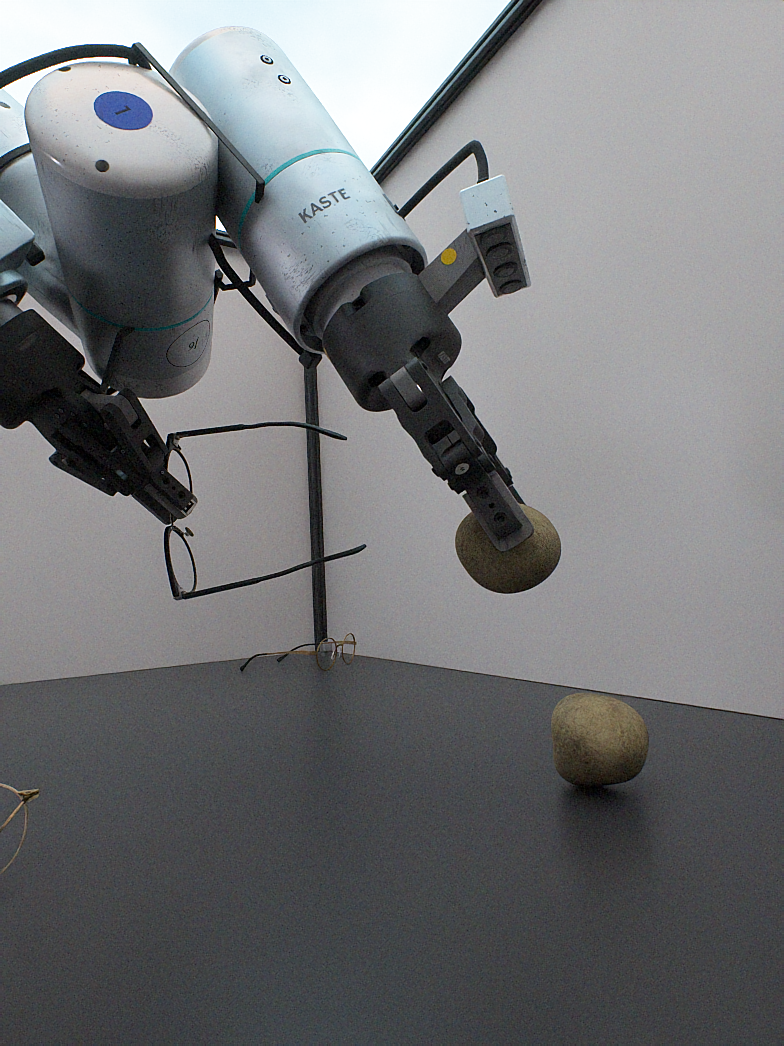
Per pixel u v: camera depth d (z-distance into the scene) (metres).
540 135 0.735
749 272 0.526
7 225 0.393
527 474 0.751
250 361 1.222
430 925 0.229
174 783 0.416
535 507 0.740
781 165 0.505
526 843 0.294
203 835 0.324
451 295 0.373
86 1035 0.180
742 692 0.529
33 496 1.006
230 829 0.330
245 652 1.156
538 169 0.738
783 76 0.504
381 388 0.316
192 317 0.442
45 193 0.355
